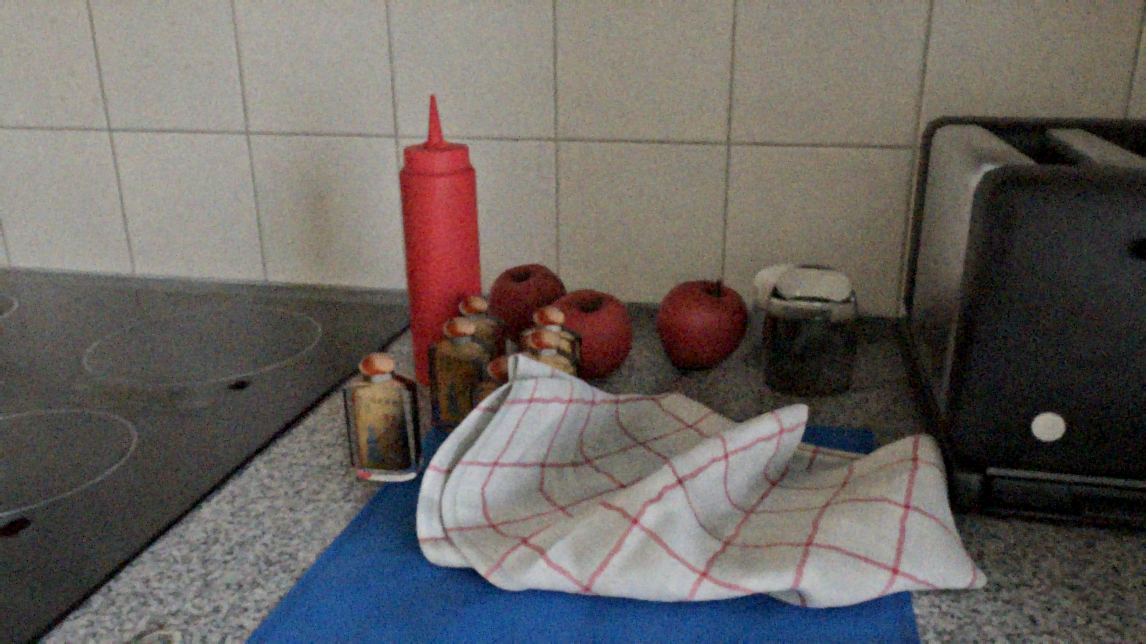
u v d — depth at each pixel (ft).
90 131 2.988
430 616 1.385
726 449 1.594
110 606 1.420
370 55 2.704
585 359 2.140
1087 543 1.558
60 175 3.066
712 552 1.426
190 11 2.781
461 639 1.334
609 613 1.388
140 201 3.031
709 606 1.402
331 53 2.728
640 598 1.393
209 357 2.376
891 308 2.610
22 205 3.137
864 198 2.530
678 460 1.534
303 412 2.059
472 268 2.139
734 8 2.447
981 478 1.590
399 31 2.662
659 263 2.716
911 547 1.417
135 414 2.049
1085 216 1.407
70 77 2.941
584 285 2.789
